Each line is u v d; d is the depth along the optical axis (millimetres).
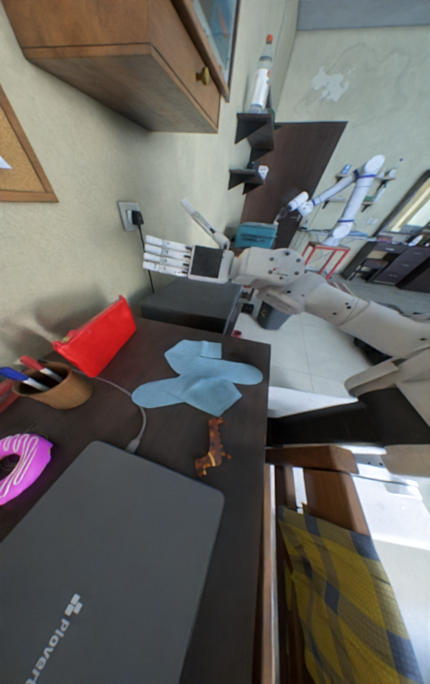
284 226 2940
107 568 182
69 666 144
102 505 219
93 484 234
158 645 153
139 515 214
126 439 295
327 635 153
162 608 167
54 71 298
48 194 351
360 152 2262
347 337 1739
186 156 762
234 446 299
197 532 206
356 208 1778
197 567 187
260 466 278
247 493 251
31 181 324
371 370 348
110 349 413
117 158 473
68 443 285
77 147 380
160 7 236
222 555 206
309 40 1785
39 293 408
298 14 1610
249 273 310
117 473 245
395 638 125
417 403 273
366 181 1615
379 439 316
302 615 188
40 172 328
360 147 2231
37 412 320
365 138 2168
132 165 524
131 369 413
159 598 171
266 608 236
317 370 1350
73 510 213
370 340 327
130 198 559
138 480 240
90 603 166
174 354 460
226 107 949
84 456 257
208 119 436
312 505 221
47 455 254
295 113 2149
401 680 114
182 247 335
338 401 760
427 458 235
